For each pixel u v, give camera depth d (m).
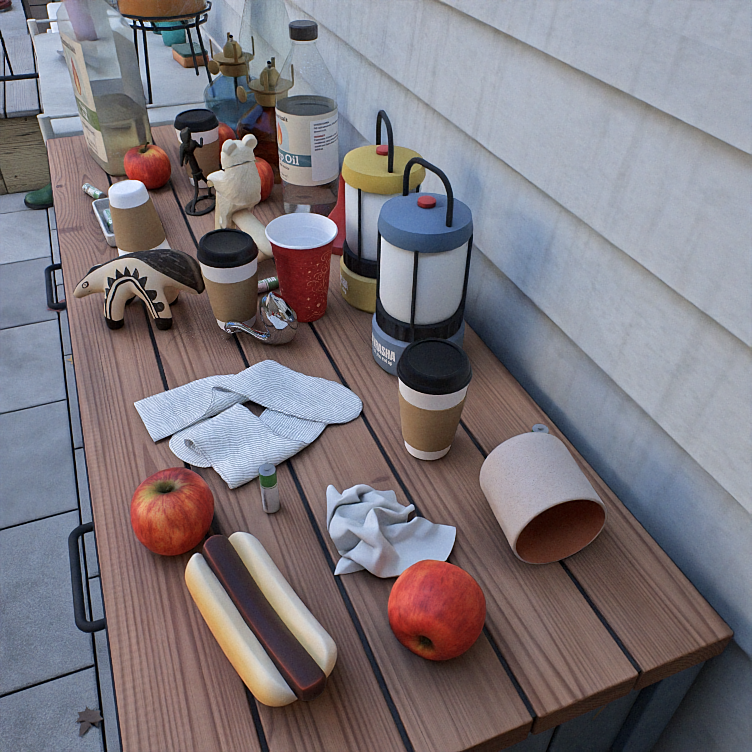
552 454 0.565
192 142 0.986
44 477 1.836
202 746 0.464
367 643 0.526
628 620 0.541
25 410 2.031
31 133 2.985
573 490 0.536
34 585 1.588
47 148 1.228
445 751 0.464
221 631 0.490
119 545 0.586
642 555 0.588
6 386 2.110
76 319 0.832
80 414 0.711
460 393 0.609
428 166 0.649
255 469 0.639
